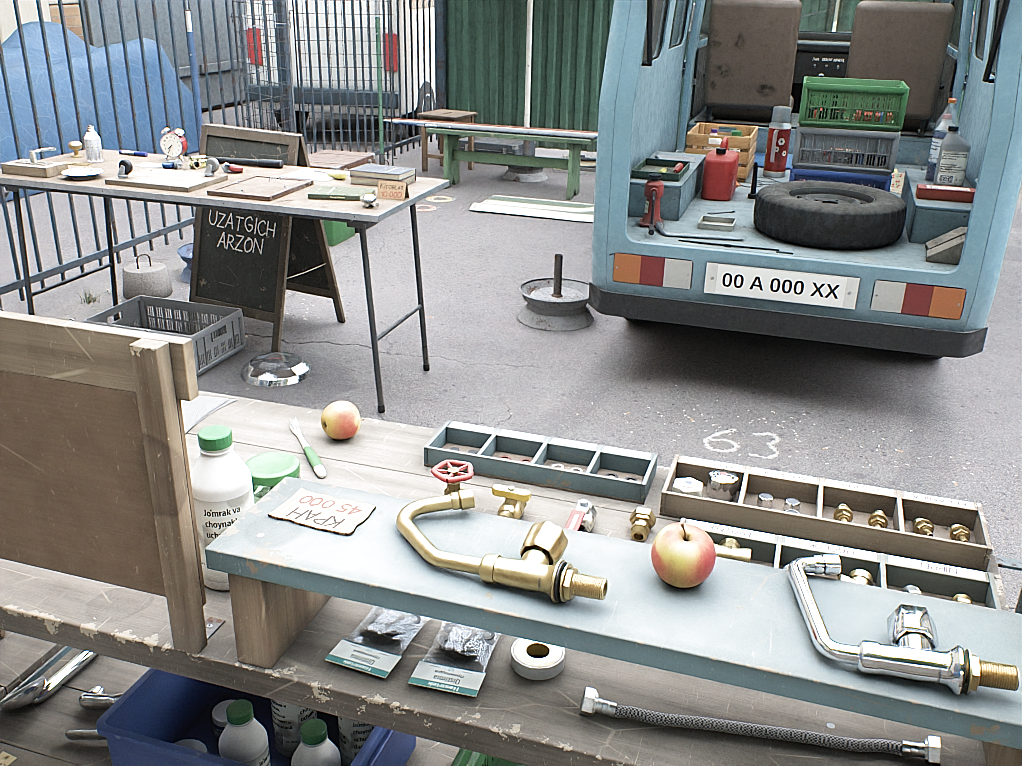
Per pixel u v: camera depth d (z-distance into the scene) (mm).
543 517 1297
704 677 833
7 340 964
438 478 1257
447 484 1280
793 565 924
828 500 1328
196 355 3654
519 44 7957
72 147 3793
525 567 889
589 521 1246
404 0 7321
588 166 7626
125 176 3373
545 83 8029
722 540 1203
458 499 1014
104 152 3929
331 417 1462
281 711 1524
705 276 3453
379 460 1437
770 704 973
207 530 1094
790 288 3375
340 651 1020
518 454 1456
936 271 3230
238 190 3262
